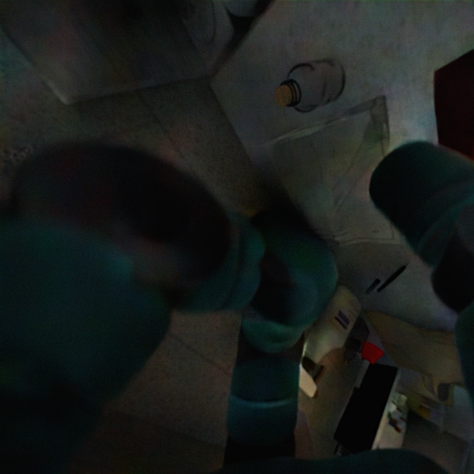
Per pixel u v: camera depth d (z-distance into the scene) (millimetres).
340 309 475
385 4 165
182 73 275
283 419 60
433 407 706
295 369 68
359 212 327
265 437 57
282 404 61
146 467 213
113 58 220
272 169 374
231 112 334
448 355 385
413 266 348
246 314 52
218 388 378
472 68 152
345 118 221
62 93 195
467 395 561
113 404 261
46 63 184
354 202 318
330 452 738
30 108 192
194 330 337
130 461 205
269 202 435
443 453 1574
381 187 61
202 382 353
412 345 457
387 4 164
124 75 229
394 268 377
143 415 288
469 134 189
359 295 510
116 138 244
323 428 685
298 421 542
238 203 380
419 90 192
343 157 276
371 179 67
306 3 191
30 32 174
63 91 195
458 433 838
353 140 248
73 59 197
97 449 189
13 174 188
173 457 259
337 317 465
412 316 448
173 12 258
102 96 227
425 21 160
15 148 187
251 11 222
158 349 298
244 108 315
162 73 257
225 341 382
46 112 200
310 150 287
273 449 58
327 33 199
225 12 235
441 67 164
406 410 930
